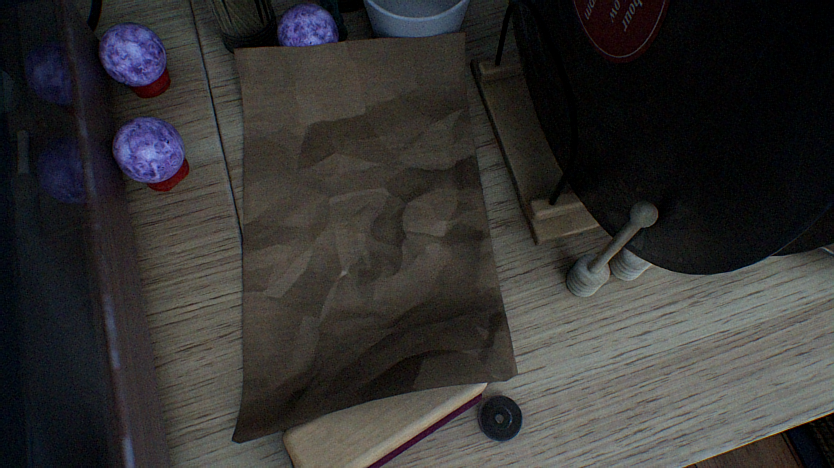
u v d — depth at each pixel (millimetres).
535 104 401
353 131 413
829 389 345
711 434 335
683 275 373
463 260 374
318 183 397
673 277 372
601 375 348
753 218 212
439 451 332
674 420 338
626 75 275
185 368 350
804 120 179
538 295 368
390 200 392
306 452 298
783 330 359
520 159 394
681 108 239
